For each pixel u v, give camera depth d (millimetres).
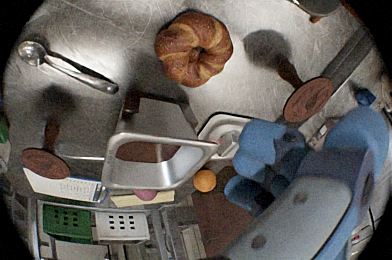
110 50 214
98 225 739
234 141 428
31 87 201
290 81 287
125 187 330
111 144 217
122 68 243
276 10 206
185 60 224
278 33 242
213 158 520
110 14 171
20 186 434
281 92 364
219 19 214
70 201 607
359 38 237
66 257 1378
